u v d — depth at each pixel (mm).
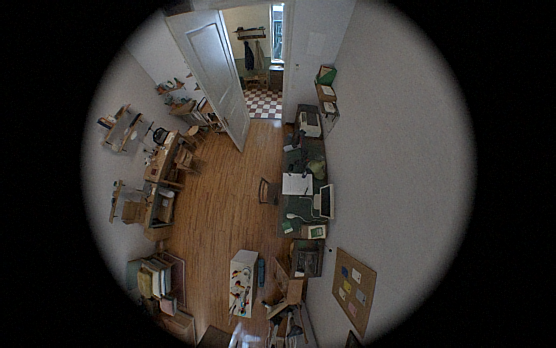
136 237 1055
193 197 2013
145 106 1205
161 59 899
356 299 437
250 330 1006
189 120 2310
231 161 2325
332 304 651
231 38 1767
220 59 953
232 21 1374
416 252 243
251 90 3261
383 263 392
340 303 556
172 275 1317
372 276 416
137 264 858
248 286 1109
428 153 272
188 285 1295
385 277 338
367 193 693
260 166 2295
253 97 3107
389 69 404
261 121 2727
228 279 1459
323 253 1162
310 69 1319
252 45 2003
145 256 1117
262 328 1044
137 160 1232
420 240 246
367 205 672
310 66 1272
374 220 571
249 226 1875
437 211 208
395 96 418
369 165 701
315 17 646
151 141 1498
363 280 467
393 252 360
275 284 1469
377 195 589
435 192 231
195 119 2302
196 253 1596
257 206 2013
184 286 1265
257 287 1433
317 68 1283
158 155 1516
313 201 1347
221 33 767
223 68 1076
